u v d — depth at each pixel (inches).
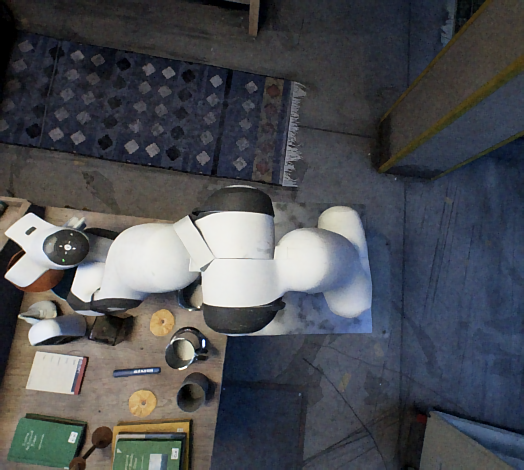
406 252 76.22
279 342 68.90
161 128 74.17
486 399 72.18
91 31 76.56
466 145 60.84
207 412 35.59
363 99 82.37
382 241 75.98
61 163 70.09
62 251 21.21
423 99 61.59
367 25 86.70
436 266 76.51
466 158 66.32
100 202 69.61
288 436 65.66
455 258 77.49
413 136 63.72
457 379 72.20
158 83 76.10
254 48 81.16
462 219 79.63
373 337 71.58
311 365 68.85
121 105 74.00
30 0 76.08
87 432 33.84
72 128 71.65
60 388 33.96
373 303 72.99
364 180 78.27
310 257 15.95
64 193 69.02
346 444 66.84
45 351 34.67
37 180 68.82
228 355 67.16
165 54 77.84
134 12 78.86
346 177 77.83
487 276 77.67
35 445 32.06
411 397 70.22
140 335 36.18
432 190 80.06
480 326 75.14
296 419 66.44
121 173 71.30
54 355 34.45
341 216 25.42
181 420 34.86
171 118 74.91
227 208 15.50
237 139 76.01
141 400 34.82
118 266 16.63
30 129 70.47
